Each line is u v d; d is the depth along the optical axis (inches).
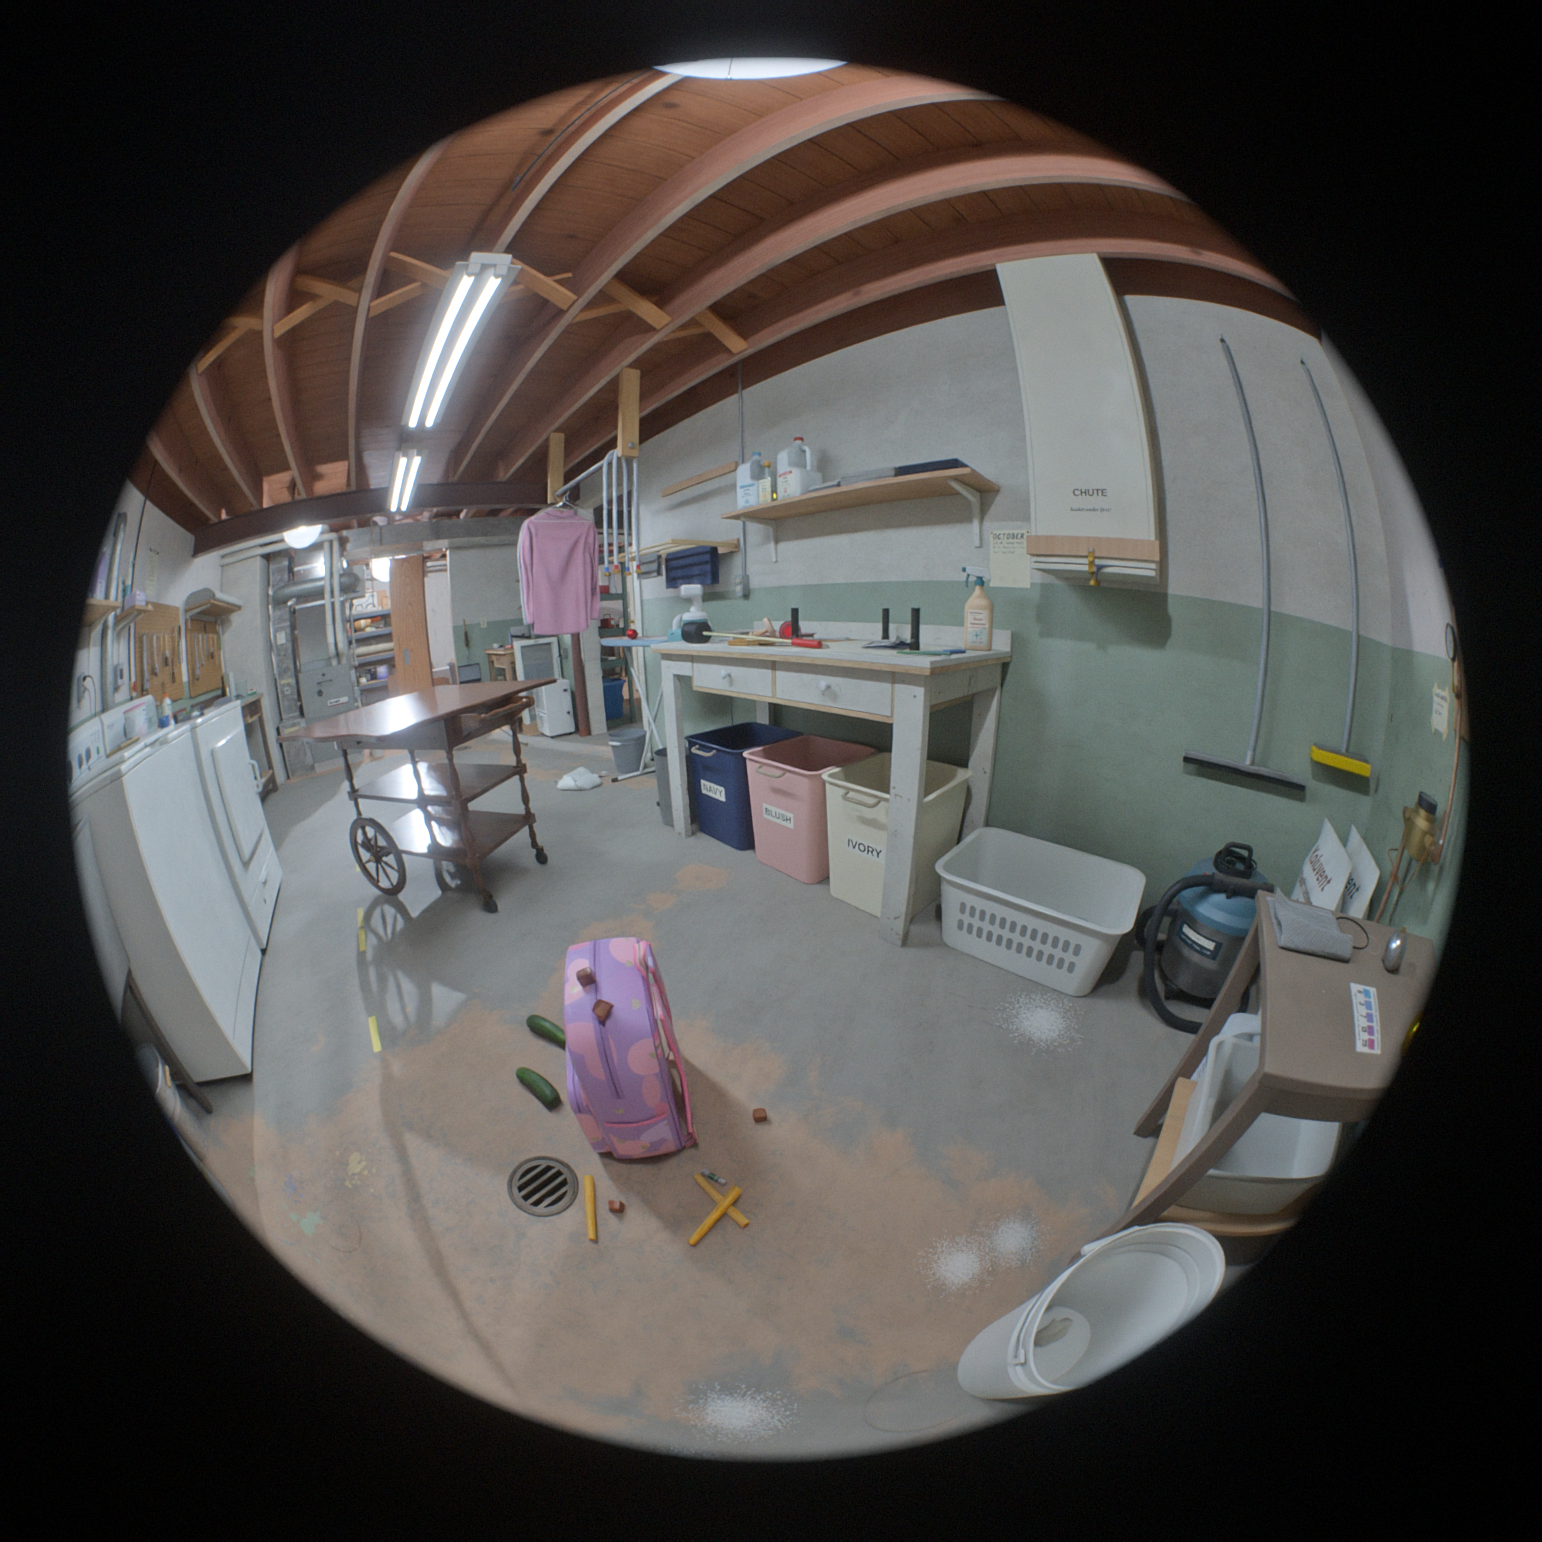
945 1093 36.09
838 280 50.65
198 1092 13.95
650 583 121.57
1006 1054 39.23
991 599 62.10
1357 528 20.43
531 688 73.61
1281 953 14.98
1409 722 16.64
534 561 97.77
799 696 60.62
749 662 65.84
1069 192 19.18
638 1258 21.76
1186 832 48.12
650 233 33.03
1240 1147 14.52
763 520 84.52
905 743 50.95
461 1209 22.20
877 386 64.14
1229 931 33.15
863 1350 14.12
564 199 27.60
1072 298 31.53
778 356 77.25
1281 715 36.26
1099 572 42.96
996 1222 22.79
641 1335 15.17
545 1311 15.41
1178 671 45.80
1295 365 16.57
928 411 59.90
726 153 21.70
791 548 85.75
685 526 106.34
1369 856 22.07
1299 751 34.85
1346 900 23.98
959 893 52.96
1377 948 10.40
